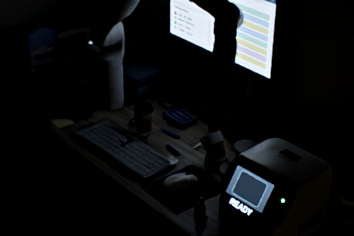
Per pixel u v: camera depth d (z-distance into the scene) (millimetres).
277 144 1949
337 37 2074
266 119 2399
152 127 2428
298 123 2315
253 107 2433
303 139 2292
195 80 2631
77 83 2436
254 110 2399
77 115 2499
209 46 2386
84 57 2610
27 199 2816
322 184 1848
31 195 2771
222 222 1942
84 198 2793
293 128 2312
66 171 2673
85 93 2439
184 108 2547
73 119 2471
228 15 1949
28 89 2670
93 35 2398
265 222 1813
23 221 2929
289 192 1789
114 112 2519
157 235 2406
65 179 2686
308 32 2154
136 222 2476
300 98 2271
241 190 1878
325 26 2096
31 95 2627
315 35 2137
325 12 2078
